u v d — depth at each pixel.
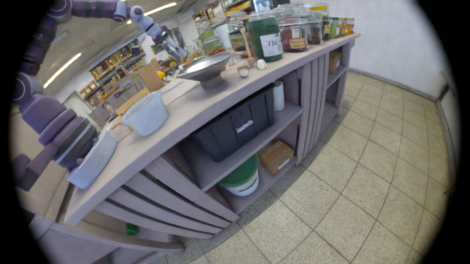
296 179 0.805
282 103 0.531
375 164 0.630
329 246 0.451
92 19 1.183
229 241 0.638
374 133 0.782
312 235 0.529
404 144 0.589
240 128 0.408
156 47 4.240
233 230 0.684
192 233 0.510
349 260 0.354
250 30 0.283
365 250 0.348
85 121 0.189
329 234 0.496
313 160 0.855
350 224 0.480
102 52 2.747
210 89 0.291
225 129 0.376
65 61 1.578
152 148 0.204
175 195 0.341
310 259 0.442
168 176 0.291
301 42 0.329
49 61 1.057
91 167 0.178
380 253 0.295
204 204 0.436
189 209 0.402
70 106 3.127
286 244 0.544
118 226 0.364
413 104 0.748
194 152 0.518
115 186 0.183
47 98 0.108
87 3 0.105
